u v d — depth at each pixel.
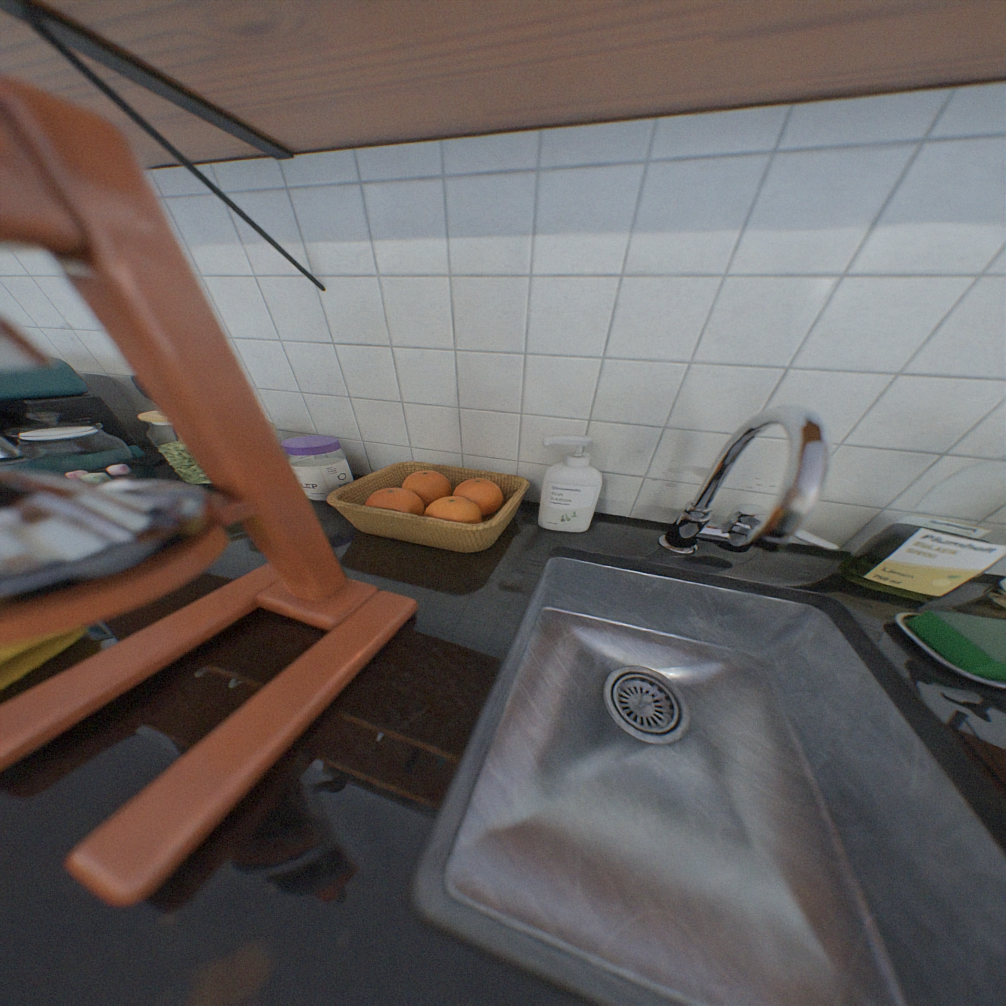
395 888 0.160
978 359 0.304
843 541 0.457
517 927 0.245
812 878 0.276
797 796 0.327
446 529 0.376
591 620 0.528
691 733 0.377
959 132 0.233
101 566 0.126
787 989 0.226
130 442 0.631
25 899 0.152
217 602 0.293
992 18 0.179
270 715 0.208
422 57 0.222
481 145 0.303
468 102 0.261
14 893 0.154
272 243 0.358
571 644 0.483
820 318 0.316
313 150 0.339
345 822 0.181
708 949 0.240
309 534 0.258
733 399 0.381
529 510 0.539
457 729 0.228
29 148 0.109
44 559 0.128
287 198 0.374
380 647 0.271
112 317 0.143
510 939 0.202
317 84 0.250
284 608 0.290
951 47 0.197
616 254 0.327
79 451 0.572
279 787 0.194
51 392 0.529
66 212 0.116
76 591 0.126
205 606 0.288
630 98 0.249
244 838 0.174
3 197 0.103
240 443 0.192
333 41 0.213
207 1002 0.131
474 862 0.275
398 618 0.289
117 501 0.152
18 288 0.575
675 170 0.281
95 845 0.153
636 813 0.309
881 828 0.267
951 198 0.252
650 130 0.270
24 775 0.194
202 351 0.164
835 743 0.328
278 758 0.207
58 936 0.143
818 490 0.207
